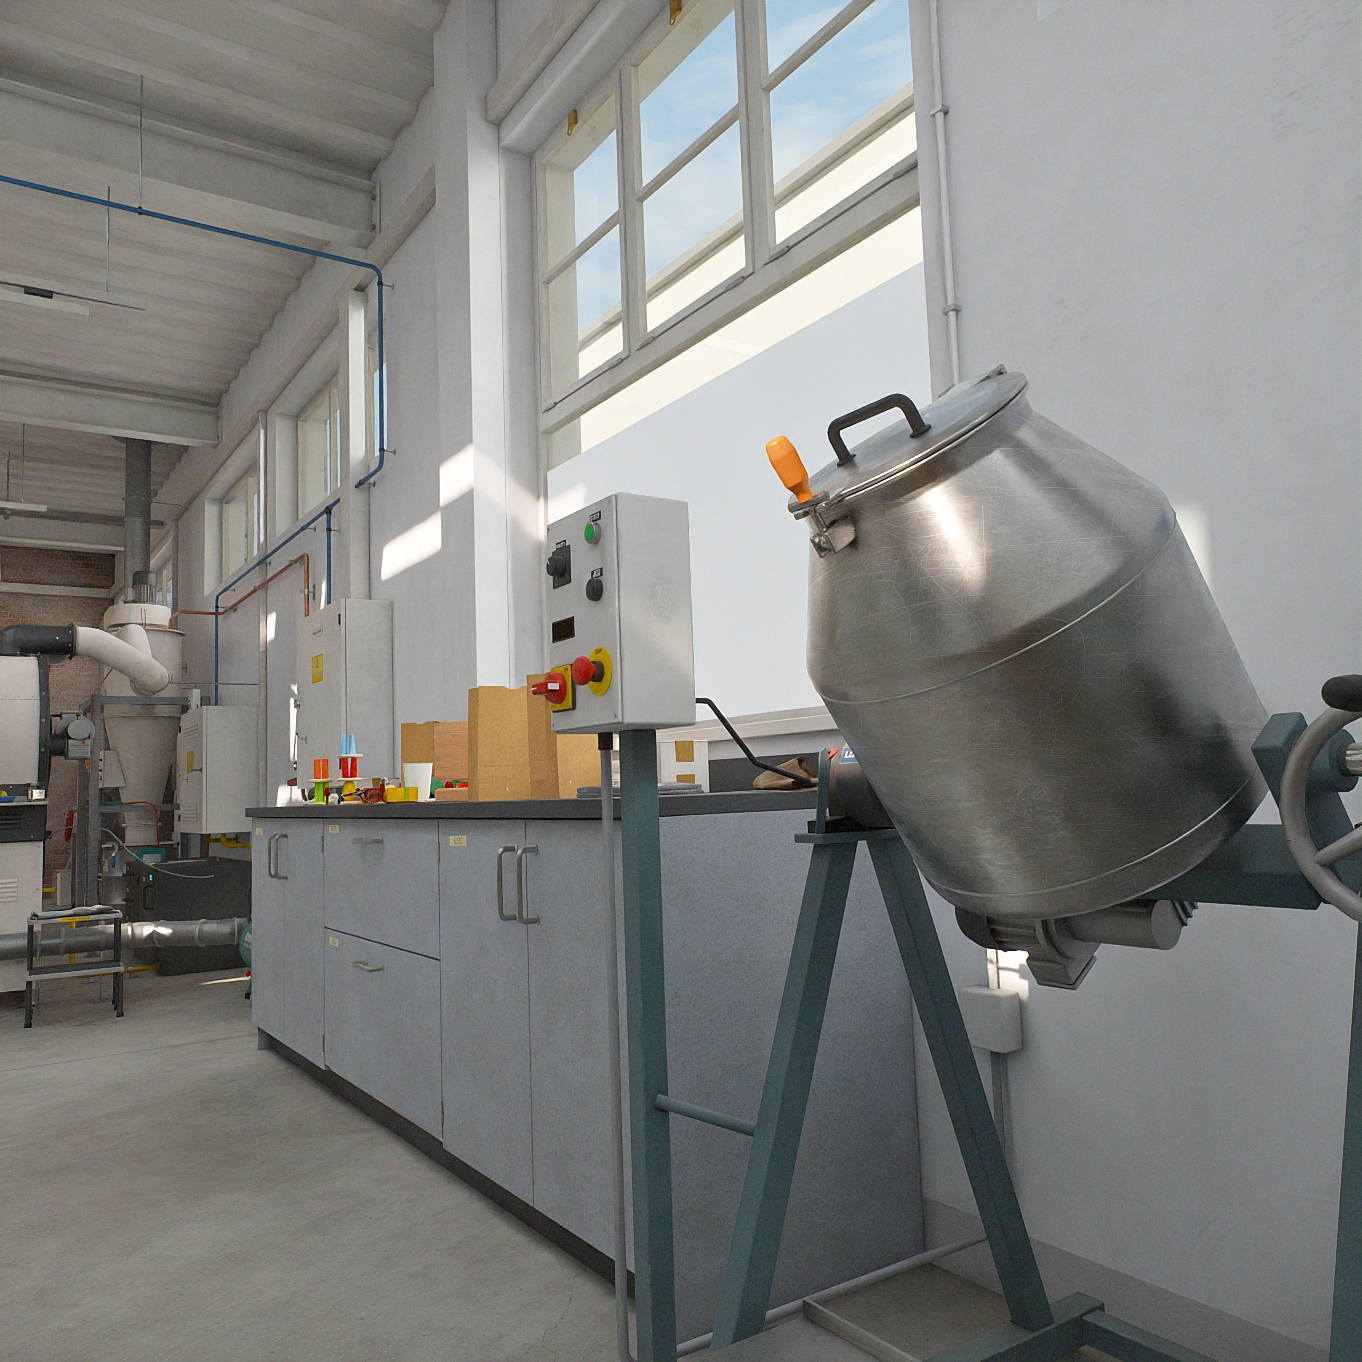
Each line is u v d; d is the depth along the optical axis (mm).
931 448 1040
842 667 1136
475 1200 2509
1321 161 1548
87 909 5053
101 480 9557
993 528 1038
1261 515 1606
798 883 2024
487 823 2402
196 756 6552
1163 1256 1705
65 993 5569
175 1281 2136
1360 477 1495
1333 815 1078
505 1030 2301
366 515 4981
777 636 2753
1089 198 1863
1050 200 1929
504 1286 2063
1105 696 1036
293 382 6155
